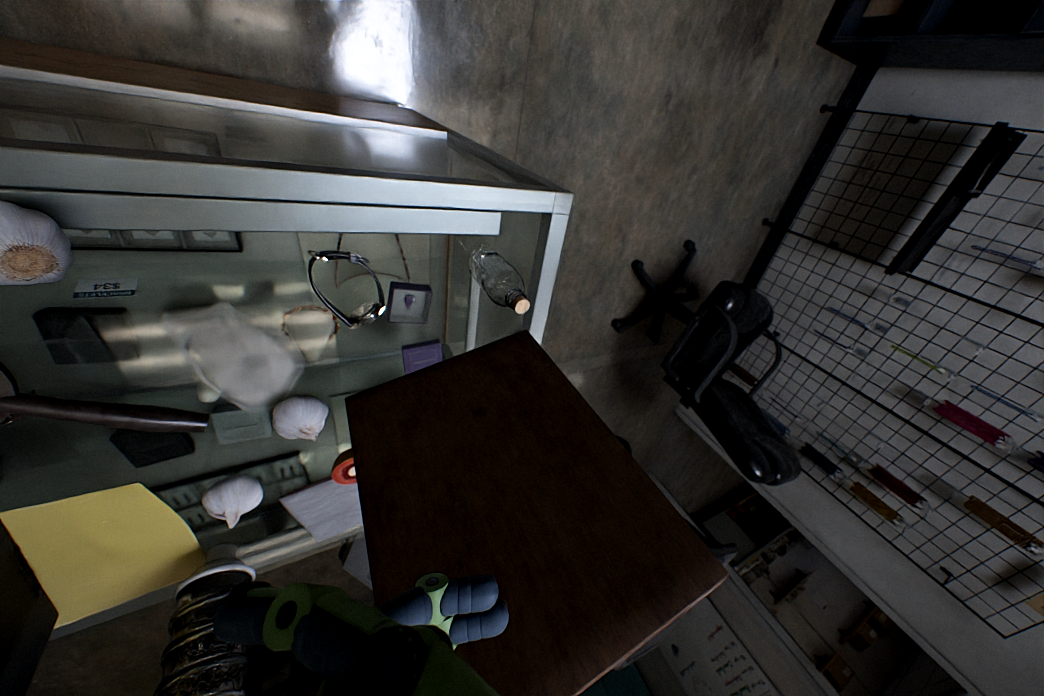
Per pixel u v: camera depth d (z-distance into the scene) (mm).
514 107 1212
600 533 293
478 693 88
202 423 342
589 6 1149
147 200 263
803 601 5578
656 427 3255
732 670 3048
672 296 2034
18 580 343
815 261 2149
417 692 86
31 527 341
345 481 457
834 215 2041
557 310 1841
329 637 102
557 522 302
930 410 1809
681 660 3561
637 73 1345
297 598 112
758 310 1684
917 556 1927
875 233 1900
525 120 1251
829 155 2022
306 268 730
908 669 4785
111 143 521
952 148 1634
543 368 438
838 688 4560
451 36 1029
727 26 1409
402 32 976
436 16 990
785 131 1892
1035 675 1630
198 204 277
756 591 5574
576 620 251
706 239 2086
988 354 1623
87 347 615
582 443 357
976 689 1792
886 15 1495
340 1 891
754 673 2869
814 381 2239
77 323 592
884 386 1951
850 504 2160
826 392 2191
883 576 2068
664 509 304
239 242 645
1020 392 1560
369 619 106
